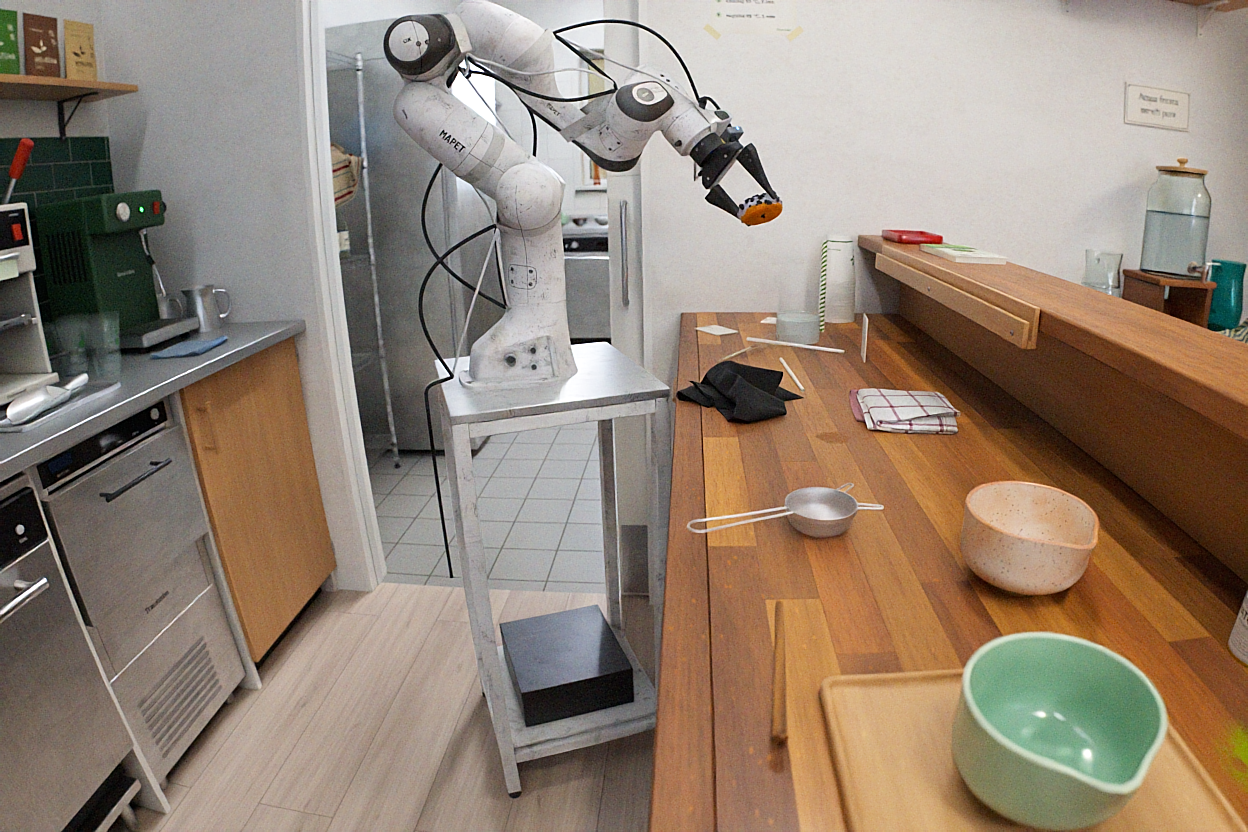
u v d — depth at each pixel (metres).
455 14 1.068
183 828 1.178
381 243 2.900
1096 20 1.492
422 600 2.086
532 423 1.140
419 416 3.143
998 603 0.556
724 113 1.239
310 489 1.948
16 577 0.890
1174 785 0.337
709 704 0.462
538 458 3.183
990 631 0.520
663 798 0.382
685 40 1.583
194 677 1.393
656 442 1.232
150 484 1.274
